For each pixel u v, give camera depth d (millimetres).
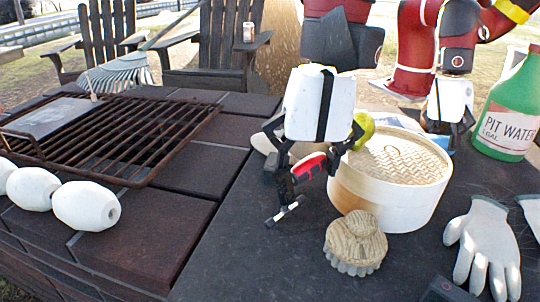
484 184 548
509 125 572
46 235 459
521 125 555
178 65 3390
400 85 999
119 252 432
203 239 451
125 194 556
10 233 546
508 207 484
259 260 415
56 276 579
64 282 582
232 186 570
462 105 561
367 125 474
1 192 518
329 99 357
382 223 444
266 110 903
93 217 421
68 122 808
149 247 441
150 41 1265
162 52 1738
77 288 568
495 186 540
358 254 373
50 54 1754
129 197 548
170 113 977
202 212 511
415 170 434
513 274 339
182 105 955
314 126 384
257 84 2030
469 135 736
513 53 1473
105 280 468
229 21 2040
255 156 662
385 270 390
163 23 7342
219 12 2048
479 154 650
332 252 391
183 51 4140
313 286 375
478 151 662
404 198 406
